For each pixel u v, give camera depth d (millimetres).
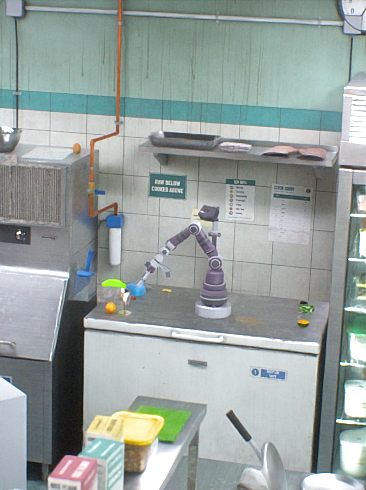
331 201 5530
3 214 5413
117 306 5370
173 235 5769
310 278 5650
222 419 5157
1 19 5711
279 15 5375
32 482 5426
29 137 5828
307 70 5405
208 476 3677
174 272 5816
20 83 5769
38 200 5357
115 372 5230
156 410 3018
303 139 5490
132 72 5614
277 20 5361
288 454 5121
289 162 5289
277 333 5069
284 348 4996
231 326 5141
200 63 5521
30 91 5767
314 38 5361
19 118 5816
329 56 5365
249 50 5449
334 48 5350
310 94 5429
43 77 5732
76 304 5525
